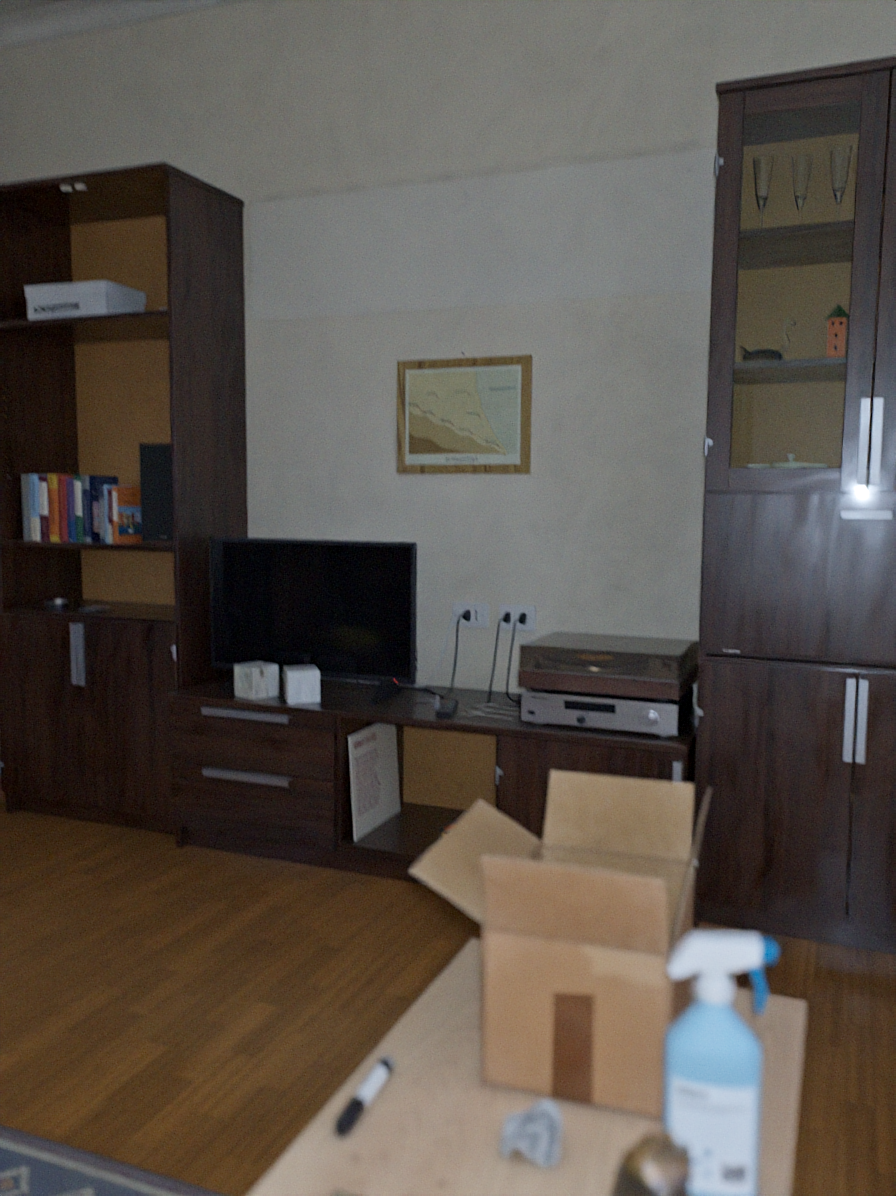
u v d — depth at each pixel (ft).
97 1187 5.308
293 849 9.957
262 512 11.364
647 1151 2.805
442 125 10.143
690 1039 3.238
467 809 10.668
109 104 11.631
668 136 9.330
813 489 7.842
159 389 11.664
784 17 8.875
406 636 9.790
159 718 10.459
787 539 7.947
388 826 10.116
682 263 9.384
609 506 9.853
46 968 7.755
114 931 8.405
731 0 9.025
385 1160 3.463
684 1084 3.243
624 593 9.876
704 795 8.381
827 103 7.563
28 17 11.725
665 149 9.350
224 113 11.073
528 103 9.794
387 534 10.795
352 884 9.435
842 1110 6.056
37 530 11.185
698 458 9.489
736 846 8.321
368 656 9.969
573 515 9.998
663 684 8.337
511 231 9.973
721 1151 3.230
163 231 11.442
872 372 7.610
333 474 10.976
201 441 10.531
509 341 10.084
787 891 8.199
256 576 10.378
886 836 7.874
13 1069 6.413
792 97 7.649
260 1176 5.423
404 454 10.574
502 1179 3.374
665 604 9.733
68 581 12.139
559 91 9.671
